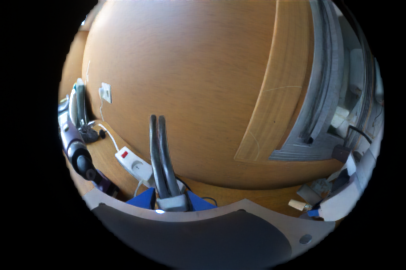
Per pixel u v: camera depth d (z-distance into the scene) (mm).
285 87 138
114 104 217
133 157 171
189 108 184
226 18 119
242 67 149
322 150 184
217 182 263
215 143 205
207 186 217
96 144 114
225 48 141
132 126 231
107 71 173
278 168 220
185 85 169
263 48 133
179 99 180
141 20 114
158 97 183
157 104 189
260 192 213
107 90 200
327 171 241
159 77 168
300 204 87
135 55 152
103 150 128
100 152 111
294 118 167
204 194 190
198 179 269
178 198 61
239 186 264
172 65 158
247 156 193
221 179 254
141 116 209
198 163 236
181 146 221
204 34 134
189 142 212
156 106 191
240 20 118
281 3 76
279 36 109
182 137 210
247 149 187
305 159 200
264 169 223
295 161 202
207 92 170
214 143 205
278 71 132
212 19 122
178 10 113
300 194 162
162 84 173
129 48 144
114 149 170
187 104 181
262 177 238
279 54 121
